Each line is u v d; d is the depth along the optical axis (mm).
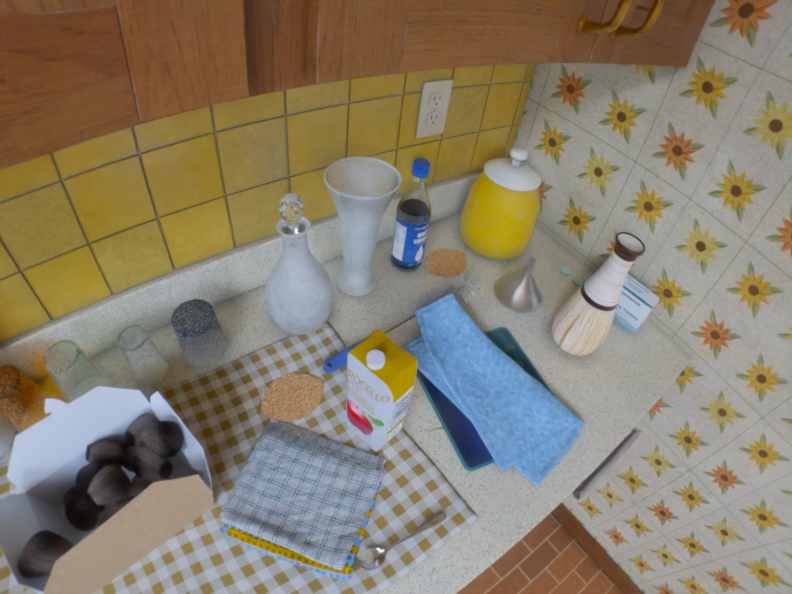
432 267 886
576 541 1358
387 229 914
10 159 176
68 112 182
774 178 551
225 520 488
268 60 253
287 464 559
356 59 273
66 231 496
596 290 674
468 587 1231
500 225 860
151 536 420
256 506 512
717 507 839
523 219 853
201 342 696
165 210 583
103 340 636
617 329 832
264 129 600
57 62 163
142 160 512
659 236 782
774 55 484
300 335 731
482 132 902
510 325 806
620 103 737
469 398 676
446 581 491
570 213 948
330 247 844
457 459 613
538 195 859
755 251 622
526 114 936
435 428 644
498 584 1243
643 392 730
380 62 285
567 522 1369
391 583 482
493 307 833
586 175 873
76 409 451
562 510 1370
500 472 604
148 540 420
